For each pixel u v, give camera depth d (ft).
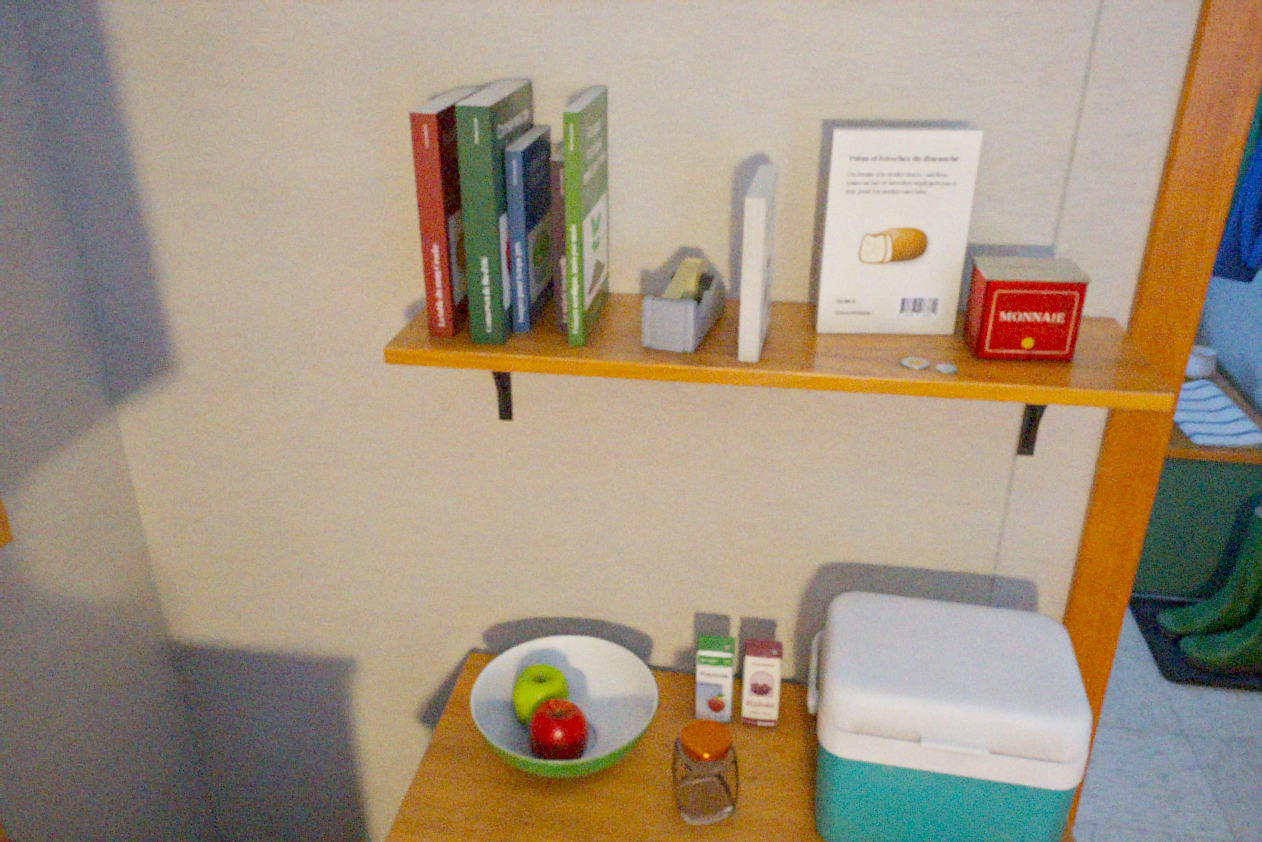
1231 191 3.683
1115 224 3.829
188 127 4.184
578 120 3.344
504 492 4.704
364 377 4.555
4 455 4.148
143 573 5.115
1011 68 3.656
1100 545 4.330
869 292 3.733
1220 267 9.759
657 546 4.709
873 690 3.675
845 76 3.744
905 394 3.455
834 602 4.155
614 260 4.162
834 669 3.780
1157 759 7.702
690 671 4.983
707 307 3.738
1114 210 3.809
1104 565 4.366
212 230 4.361
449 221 3.609
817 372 3.476
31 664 4.384
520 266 3.689
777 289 4.115
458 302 3.769
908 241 3.650
